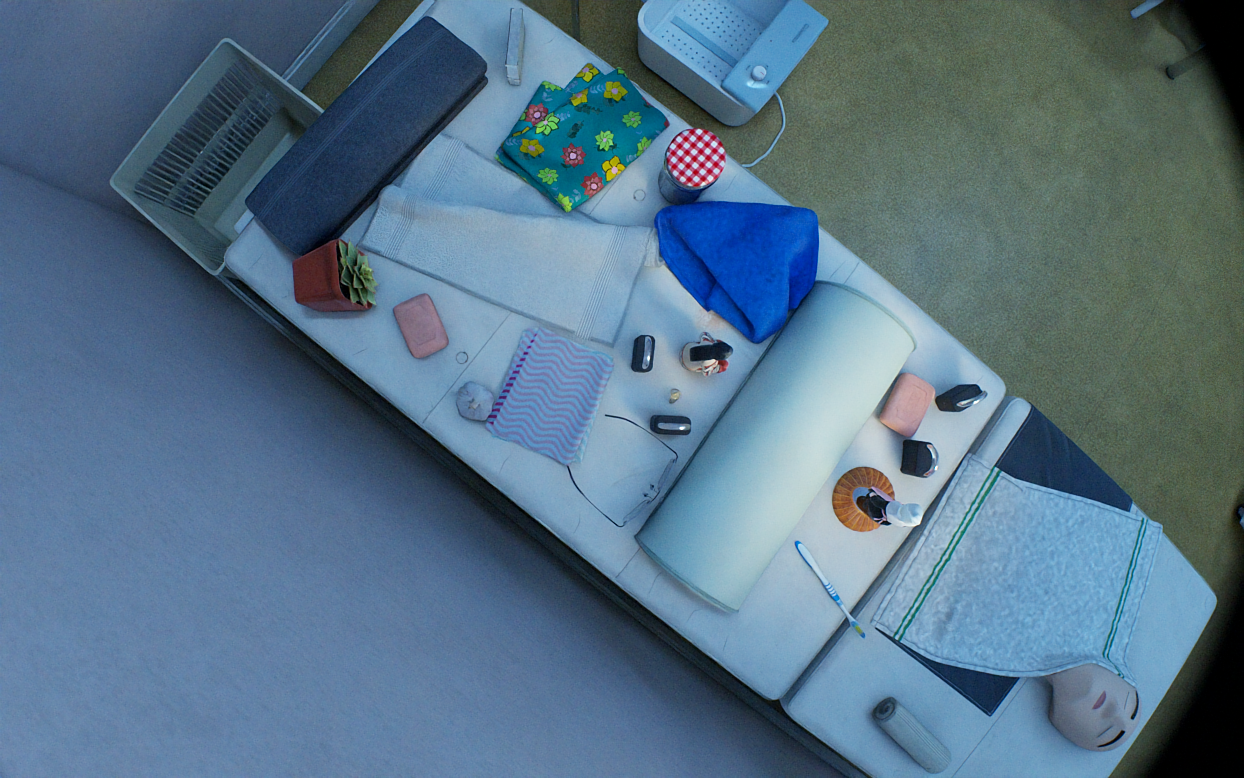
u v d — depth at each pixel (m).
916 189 1.636
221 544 0.589
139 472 0.588
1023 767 0.942
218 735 0.387
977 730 0.946
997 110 1.646
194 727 0.378
